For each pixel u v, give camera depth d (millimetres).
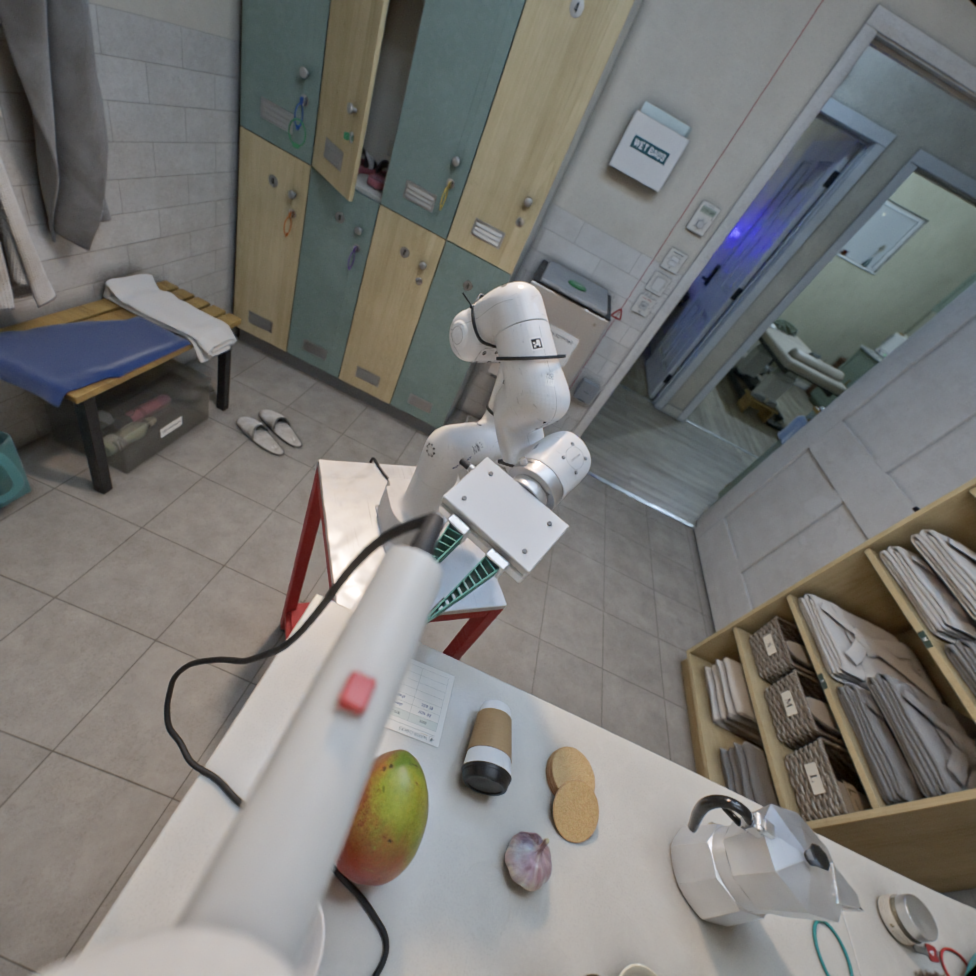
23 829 1003
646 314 2223
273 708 576
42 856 987
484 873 546
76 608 1309
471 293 1938
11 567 1320
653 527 2763
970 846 1118
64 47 1064
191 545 1561
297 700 592
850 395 2272
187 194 1719
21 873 962
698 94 1738
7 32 1003
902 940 686
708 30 1642
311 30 1555
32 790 1045
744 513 2554
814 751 1383
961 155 2764
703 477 3520
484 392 2708
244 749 536
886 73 2643
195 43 1494
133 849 1040
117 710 1190
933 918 691
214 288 2097
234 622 1444
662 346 4611
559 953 525
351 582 824
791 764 1435
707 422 4397
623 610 2170
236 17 1591
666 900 605
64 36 1053
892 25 1531
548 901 553
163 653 1313
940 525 1383
